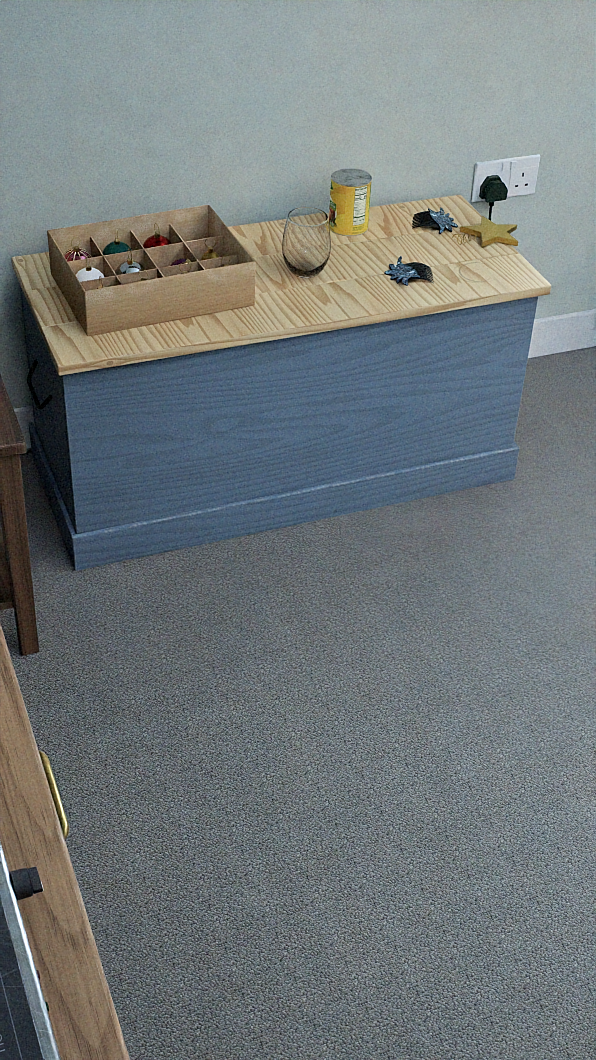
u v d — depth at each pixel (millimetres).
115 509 2448
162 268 2332
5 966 900
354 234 2571
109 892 1964
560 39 2641
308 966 1883
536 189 2841
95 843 2029
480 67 2617
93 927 1918
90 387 2268
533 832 2075
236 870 2001
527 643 2392
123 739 2187
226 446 2449
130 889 1969
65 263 2290
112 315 2259
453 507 2678
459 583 2506
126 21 2320
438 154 2704
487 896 1983
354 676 2314
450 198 2711
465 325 2473
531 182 2812
